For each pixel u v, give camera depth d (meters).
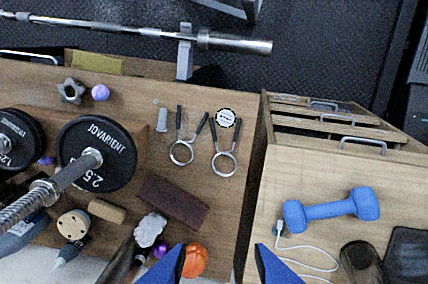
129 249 0.685
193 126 0.663
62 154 0.593
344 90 1.422
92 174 0.598
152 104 0.660
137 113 0.671
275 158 0.639
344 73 1.399
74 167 0.503
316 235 0.682
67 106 0.688
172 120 0.665
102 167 0.590
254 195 0.848
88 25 0.827
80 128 0.571
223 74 1.473
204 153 0.679
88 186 0.607
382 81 1.345
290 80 1.440
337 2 1.315
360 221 0.658
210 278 0.783
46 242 0.818
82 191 0.753
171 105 0.655
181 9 1.407
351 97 1.427
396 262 0.666
